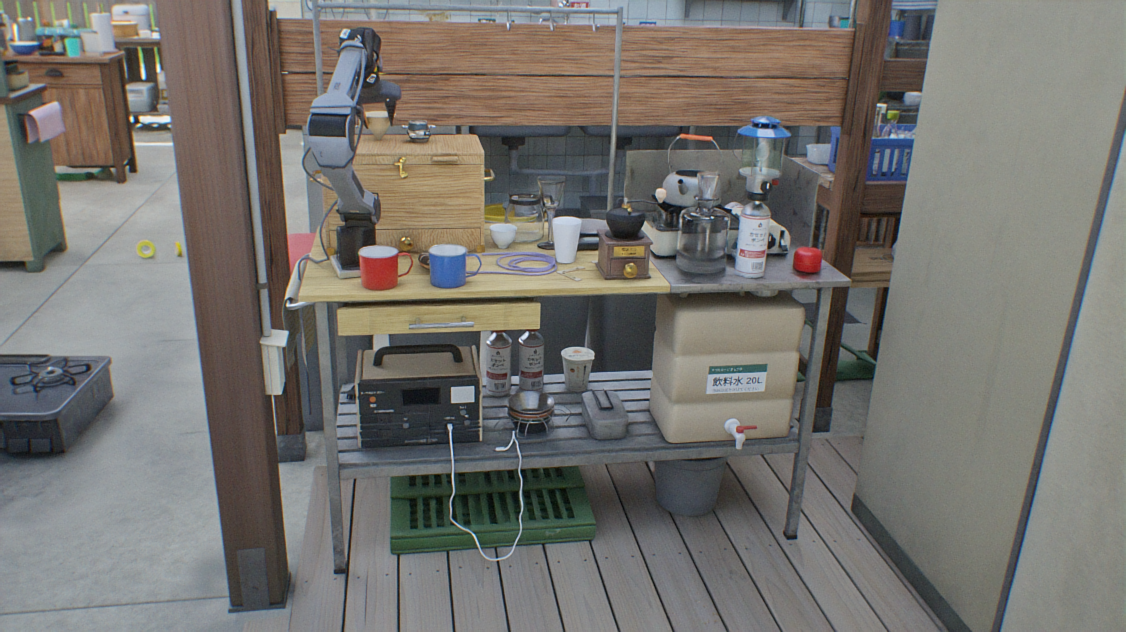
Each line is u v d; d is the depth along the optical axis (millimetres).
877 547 2437
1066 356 1701
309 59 2387
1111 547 1604
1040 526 1787
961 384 2061
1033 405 1822
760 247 2133
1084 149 1664
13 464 2712
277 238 2523
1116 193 1568
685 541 2440
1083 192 1671
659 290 2097
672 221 2268
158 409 3059
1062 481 1722
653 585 2264
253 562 2094
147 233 4906
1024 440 1852
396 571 2283
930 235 2162
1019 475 1870
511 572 2292
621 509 2569
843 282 2166
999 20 1888
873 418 2455
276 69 2366
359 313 2004
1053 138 1743
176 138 1742
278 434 2735
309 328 2253
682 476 2486
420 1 4519
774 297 2277
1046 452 1763
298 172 6339
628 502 2603
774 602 2215
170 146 7024
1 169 4088
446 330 2052
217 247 1829
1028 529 1824
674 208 2270
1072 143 1694
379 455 2219
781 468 2802
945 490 2137
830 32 2585
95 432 2903
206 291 1857
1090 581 1657
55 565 2280
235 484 2023
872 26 2578
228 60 1709
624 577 2287
